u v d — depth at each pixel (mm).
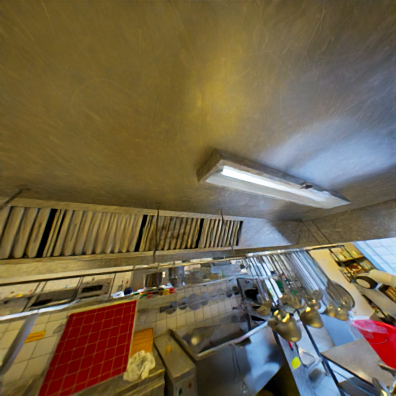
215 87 307
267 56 267
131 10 204
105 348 387
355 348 1649
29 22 205
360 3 218
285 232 1756
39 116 327
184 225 1116
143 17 211
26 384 1127
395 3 222
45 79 267
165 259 2386
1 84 267
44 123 344
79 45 231
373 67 300
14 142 384
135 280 4680
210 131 411
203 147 468
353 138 497
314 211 1434
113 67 260
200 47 247
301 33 243
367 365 1405
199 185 704
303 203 910
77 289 4378
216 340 1375
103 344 391
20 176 514
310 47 261
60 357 348
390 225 1275
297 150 528
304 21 230
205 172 501
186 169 571
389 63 296
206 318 2031
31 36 217
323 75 305
